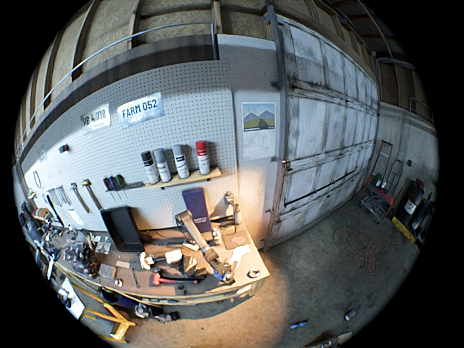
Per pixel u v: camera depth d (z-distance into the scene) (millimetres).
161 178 814
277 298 931
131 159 735
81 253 407
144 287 526
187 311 834
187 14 501
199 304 948
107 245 776
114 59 442
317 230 1735
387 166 1439
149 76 569
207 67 638
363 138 1391
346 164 1457
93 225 821
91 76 417
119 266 623
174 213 993
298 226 1663
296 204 1385
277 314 721
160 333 424
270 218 1310
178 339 405
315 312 552
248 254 824
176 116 717
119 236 833
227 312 848
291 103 846
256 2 508
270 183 1153
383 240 832
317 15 502
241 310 861
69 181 589
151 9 376
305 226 1746
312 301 723
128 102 591
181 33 582
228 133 844
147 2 308
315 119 974
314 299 737
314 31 580
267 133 939
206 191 981
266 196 1210
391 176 1370
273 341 356
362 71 860
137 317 539
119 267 614
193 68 626
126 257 726
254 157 994
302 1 456
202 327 637
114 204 815
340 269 950
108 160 682
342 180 1592
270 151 1010
